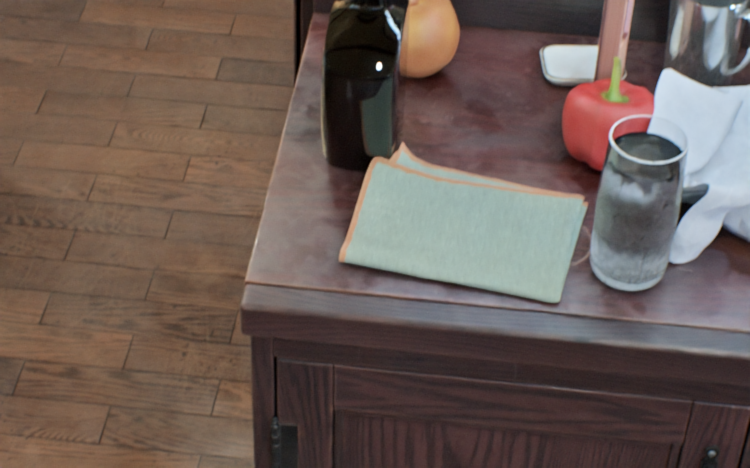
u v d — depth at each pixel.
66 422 2.377
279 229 1.398
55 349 2.490
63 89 3.001
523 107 1.541
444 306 1.329
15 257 2.647
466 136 1.504
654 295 1.347
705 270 1.372
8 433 2.358
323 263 1.366
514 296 1.341
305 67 1.582
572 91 1.459
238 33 3.156
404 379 1.392
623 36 1.502
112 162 2.841
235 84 3.027
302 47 1.713
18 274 2.616
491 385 1.385
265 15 3.206
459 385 1.389
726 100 1.464
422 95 1.552
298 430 1.448
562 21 1.625
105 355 2.483
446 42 1.533
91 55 3.086
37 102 2.969
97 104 2.969
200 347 2.502
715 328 1.320
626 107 1.425
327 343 1.375
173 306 2.569
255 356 1.394
